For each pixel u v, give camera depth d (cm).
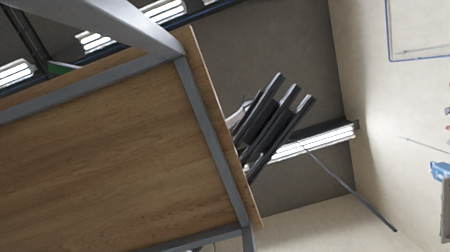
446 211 159.2
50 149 59.7
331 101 308.4
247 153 64.1
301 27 273.7
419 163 203.1
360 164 318.6
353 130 287.9
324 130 287.5
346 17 238.4
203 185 64.4
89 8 15.4
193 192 65.3
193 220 69.1
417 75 174.0
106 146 59.6
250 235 61.2
